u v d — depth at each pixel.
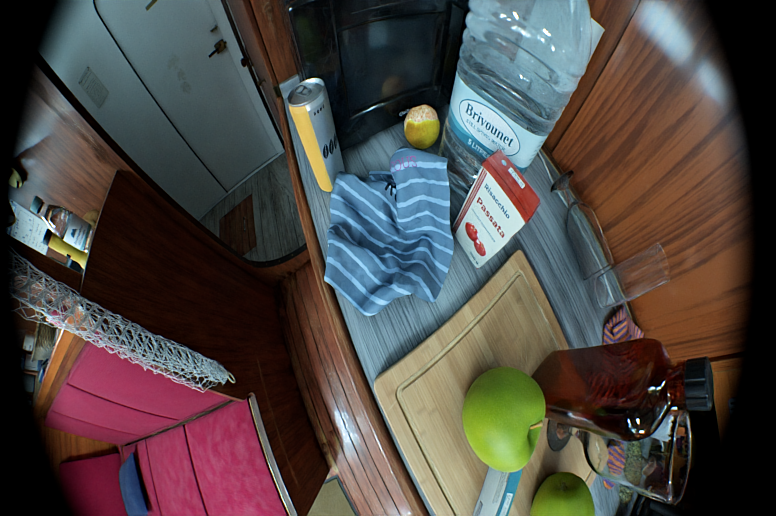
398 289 0.227
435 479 0.164
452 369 0.213
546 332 0.214
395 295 0.227
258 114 1.265
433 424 0.190
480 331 0.226
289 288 1.196
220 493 0.393
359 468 0.807
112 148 0.181
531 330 0.218
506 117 0.176
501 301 0.238
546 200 0.320
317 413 0.924
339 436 0.878
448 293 0.269
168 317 0.336
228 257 0.771
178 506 0.298
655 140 0.104
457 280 0.275
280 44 0.372
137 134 0.616
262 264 0.996
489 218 0.208
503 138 0.195
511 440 0.106
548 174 0.342
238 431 0.521
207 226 1.420
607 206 0.238
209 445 0.473
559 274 0.264
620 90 0.140
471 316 0.234
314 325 1.111
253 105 1.203
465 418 0.158
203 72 0.787
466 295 0.266
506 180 0.177
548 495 0.102
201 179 1.248
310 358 1.040
